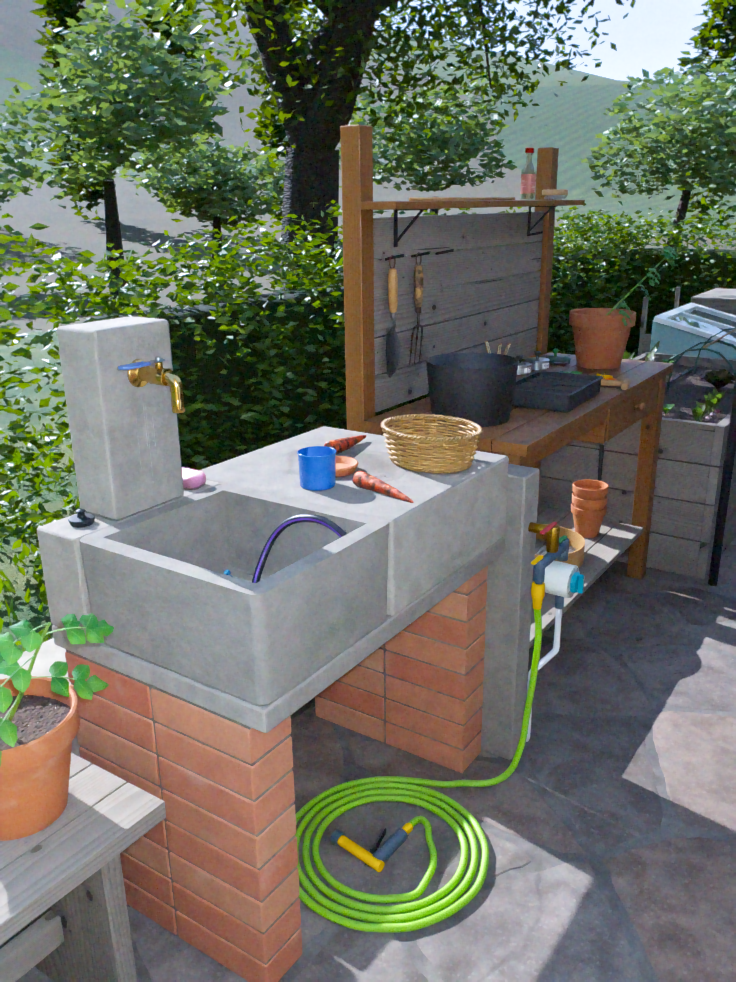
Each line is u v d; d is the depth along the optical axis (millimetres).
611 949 1686
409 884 1854
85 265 3400
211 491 1763
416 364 2553
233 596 1318
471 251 2714
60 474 4745
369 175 2152
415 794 2113
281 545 1719
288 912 1605
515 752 2140
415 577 1702
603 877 1868
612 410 2657
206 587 1349
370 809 2085
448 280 2623
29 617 3119
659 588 3251
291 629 1379
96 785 1488
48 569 1594
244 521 1761
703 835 1988
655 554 3401
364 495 1727
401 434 1845
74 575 1550
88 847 1344
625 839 1976
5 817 1334
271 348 3986
